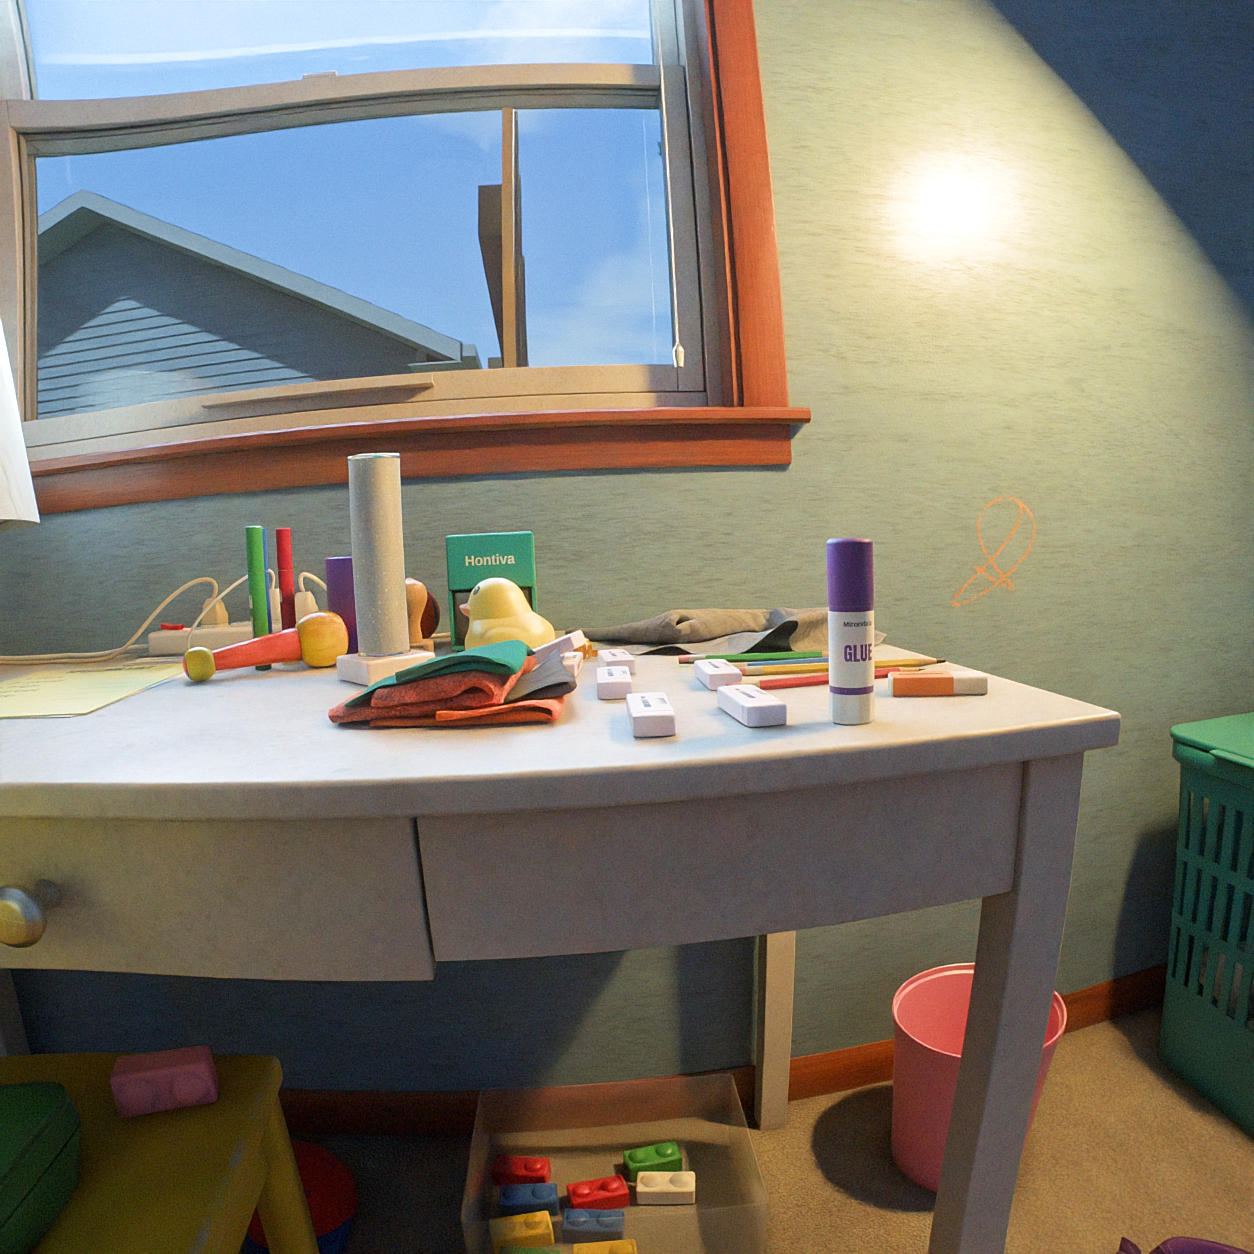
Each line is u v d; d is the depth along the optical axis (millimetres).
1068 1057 1046
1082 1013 1109
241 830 352
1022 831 399
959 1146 442
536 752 377
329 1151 866
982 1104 419
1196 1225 726
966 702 437
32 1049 916
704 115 955
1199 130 989
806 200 931
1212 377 1032
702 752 365
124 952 350
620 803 352
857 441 970
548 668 529
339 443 887
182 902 351
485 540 744
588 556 945
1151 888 1109
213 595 846
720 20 883
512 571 750
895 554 991
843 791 386
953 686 458
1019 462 1001
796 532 973
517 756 371
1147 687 1065
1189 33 970
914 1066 832
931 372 973
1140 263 997
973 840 399
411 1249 770
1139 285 1000
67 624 871
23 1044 880
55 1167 369
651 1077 1029
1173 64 972
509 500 927
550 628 683
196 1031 944
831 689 409
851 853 390
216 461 870
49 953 344
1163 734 1079
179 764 358
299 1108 964
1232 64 984
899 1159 874
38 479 838
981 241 964
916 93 931
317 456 886
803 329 948
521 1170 887
